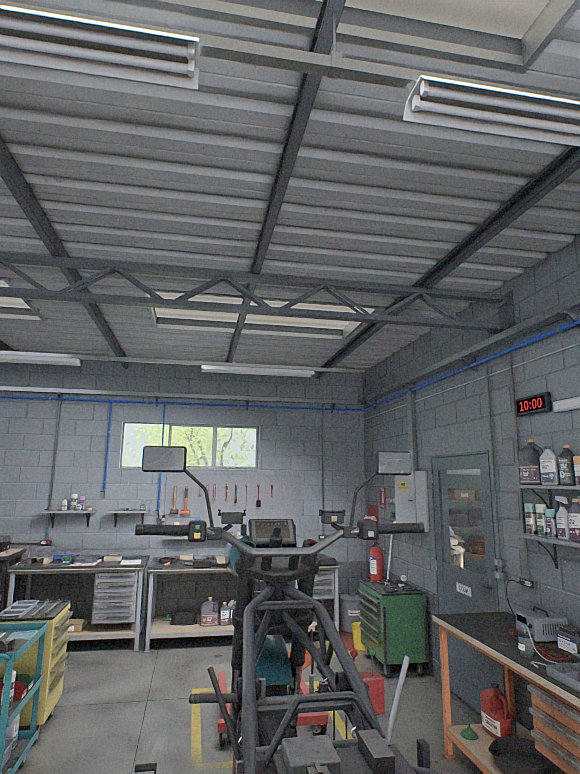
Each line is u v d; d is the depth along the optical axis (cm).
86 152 237.8
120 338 542.6
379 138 221.1
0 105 208.6
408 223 294.3
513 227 303.9
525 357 355.1
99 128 217.4
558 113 155.6
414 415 529.1
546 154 230.7
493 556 381.3
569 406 304.6
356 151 235.3
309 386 688.0
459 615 349.9
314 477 665.0
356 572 651.4
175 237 316.7
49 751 332.9
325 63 144.9
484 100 150.8
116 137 222.4
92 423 626.1
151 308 445.9
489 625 326.3
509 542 363.5
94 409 629.9
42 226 283.9
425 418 506.6
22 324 501.3
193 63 141.0
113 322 493.7
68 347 582.6
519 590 350.1
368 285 357.7
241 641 146.8
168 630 539.1
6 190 264.5
